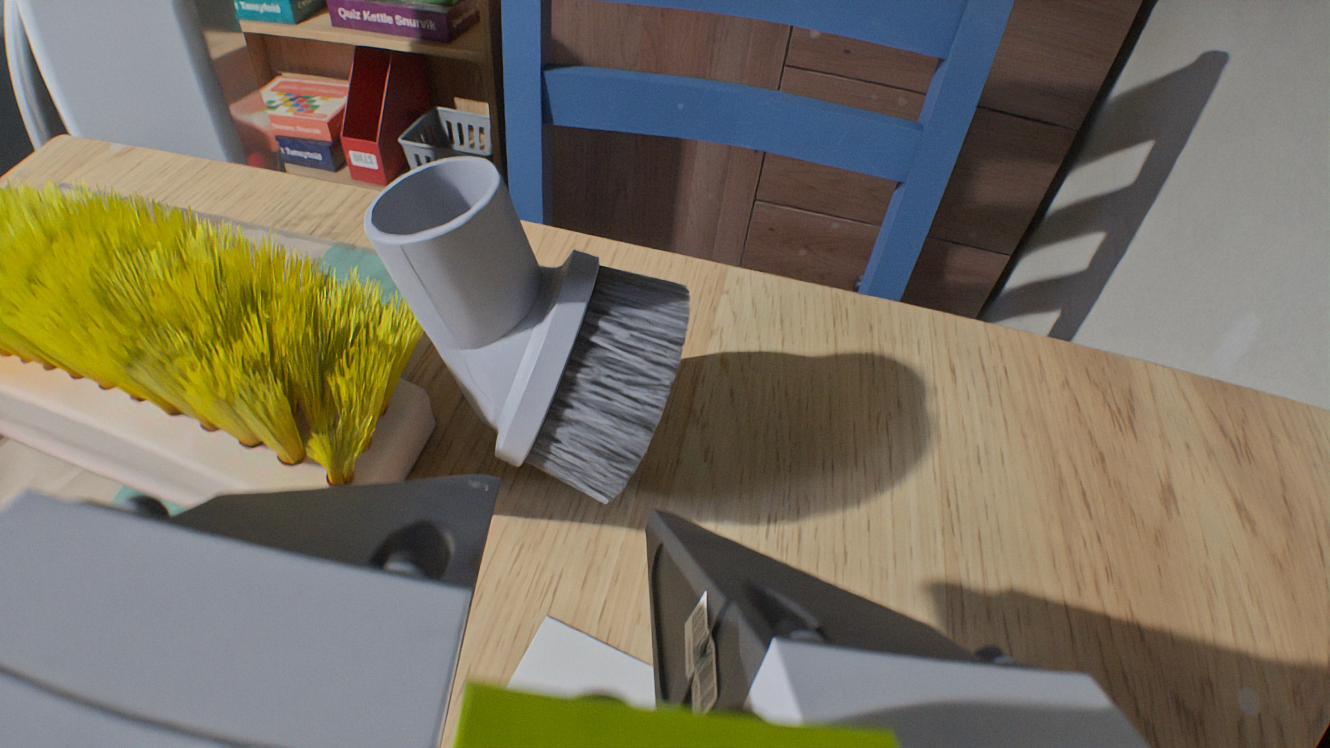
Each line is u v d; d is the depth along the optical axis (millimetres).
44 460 208
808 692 59
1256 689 186
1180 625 202
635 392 172
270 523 67
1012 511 230
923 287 1201
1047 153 970
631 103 581
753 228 1199
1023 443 252
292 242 297
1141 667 192
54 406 177
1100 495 237
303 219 311
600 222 1283
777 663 62
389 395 203
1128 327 761
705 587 88
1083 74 875
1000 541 221
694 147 1122
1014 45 875
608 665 183
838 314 294
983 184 1033
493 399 179
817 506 226
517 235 167
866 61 946
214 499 69
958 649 78
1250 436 264
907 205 587
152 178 327
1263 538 227
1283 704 181
